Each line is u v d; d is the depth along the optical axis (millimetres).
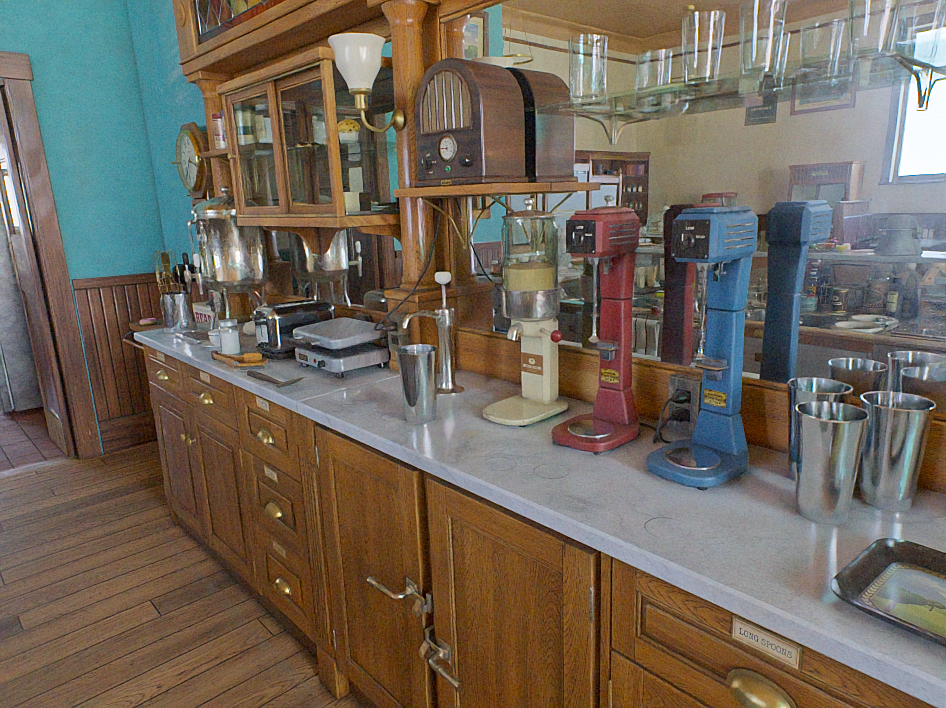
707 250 1067
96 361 3826
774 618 816
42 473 3668
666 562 926
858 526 1005
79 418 3798
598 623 1091
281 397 1794
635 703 1044
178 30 2713
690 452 1231
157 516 3101
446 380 1756
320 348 2042
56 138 3541
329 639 1887
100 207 3726
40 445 4113
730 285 1164
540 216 1424
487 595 1289
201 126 3234
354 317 2335
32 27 3406
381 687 1702
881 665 732
